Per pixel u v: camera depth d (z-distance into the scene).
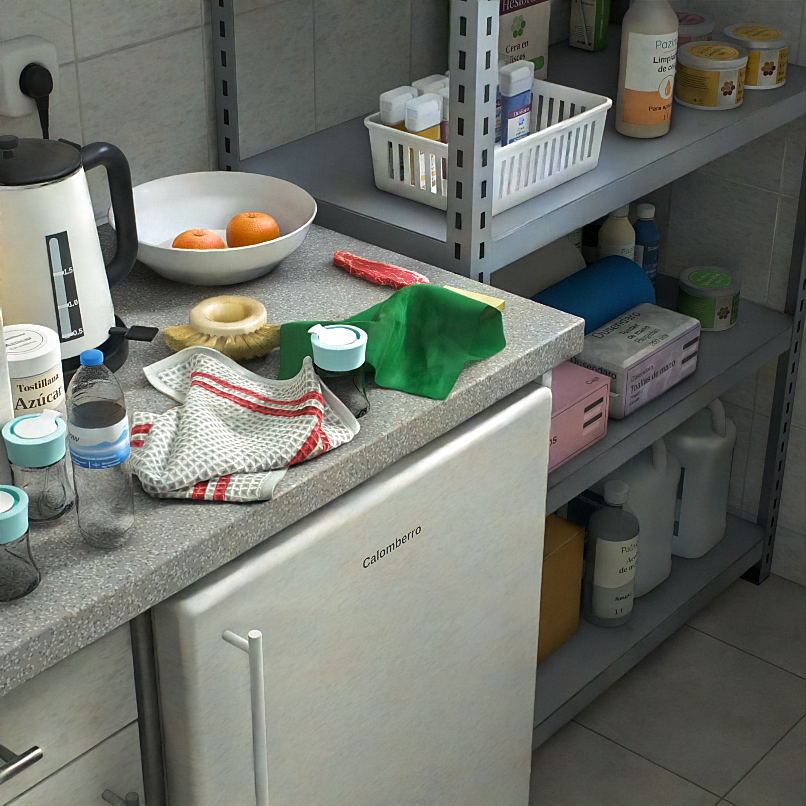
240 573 1.495
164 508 1.468
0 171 1.583
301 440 1.528
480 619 1.843
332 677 1.651
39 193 1.580
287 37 2.200
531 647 1.958
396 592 1.692
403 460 1.668
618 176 2.136
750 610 2.876
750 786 2.485
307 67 2.248
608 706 2.647
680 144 2.241
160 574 1.399
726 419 2.799
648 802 2.454
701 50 2.380
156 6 2.008
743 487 2.950
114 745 1.487
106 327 1.682
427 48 2.434
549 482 2.265
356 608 1.645
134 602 1.385
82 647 1.353
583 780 2.495
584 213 2.089
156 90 2.051
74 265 1.624
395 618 1.706
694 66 2.347
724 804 2.451
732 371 2.576
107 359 1.672
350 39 2.297
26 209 1.580
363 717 1.720
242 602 1.499
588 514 2.720
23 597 1.349
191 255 1.808
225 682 1.517
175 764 1.548
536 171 2.049
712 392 2.544
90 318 1.655
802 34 2.552
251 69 2.167
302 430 1.535
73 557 1.400
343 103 2.329
